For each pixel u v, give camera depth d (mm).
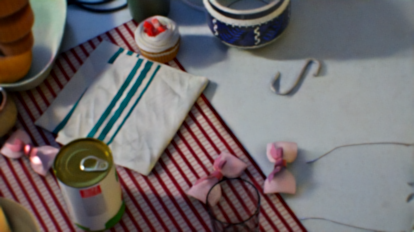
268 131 1394
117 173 1372
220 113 1420
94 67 1486
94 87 1462
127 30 1528
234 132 1398
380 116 1393
